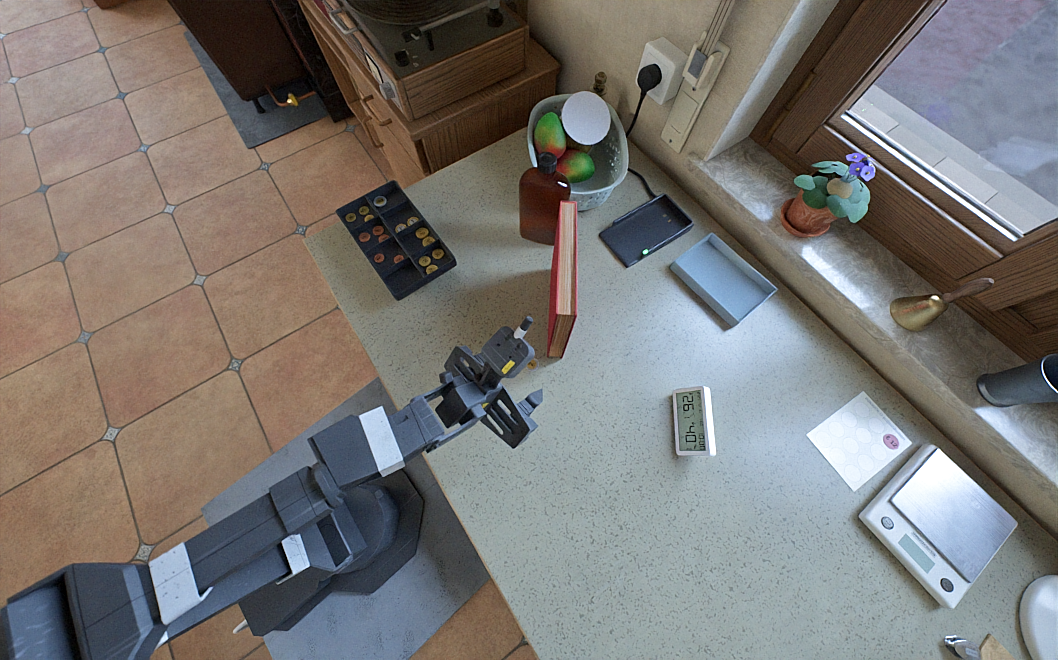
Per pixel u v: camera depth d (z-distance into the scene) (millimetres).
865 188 627
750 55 604
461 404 415
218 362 1453
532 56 973
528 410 486
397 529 664
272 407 1391
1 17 2232
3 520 1242
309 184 1786
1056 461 567
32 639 262
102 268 1603
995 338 642
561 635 541
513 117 1025
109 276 1589
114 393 1404
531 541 585
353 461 354
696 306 741
